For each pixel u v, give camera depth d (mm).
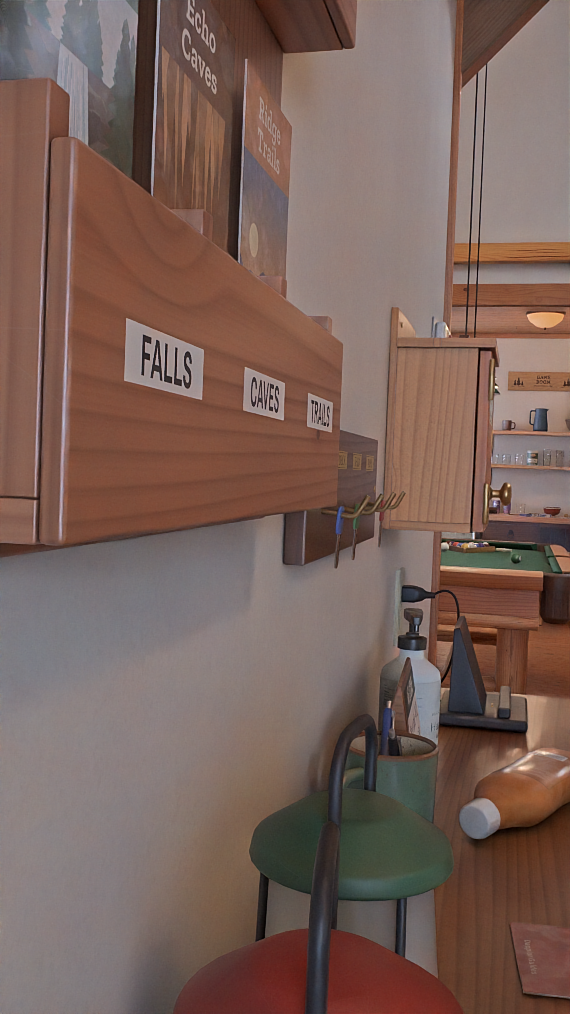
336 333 897
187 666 527
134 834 462
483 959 657
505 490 1364
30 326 246
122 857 449
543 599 4399
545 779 925
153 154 384
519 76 6308
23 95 244
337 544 770
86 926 413
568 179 6254
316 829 421
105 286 262
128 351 278
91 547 400
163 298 304
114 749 434
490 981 628
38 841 366
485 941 683
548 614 4370
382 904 408
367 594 1166
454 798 986
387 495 1254
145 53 398
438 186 1806
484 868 812
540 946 676
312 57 749
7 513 249
